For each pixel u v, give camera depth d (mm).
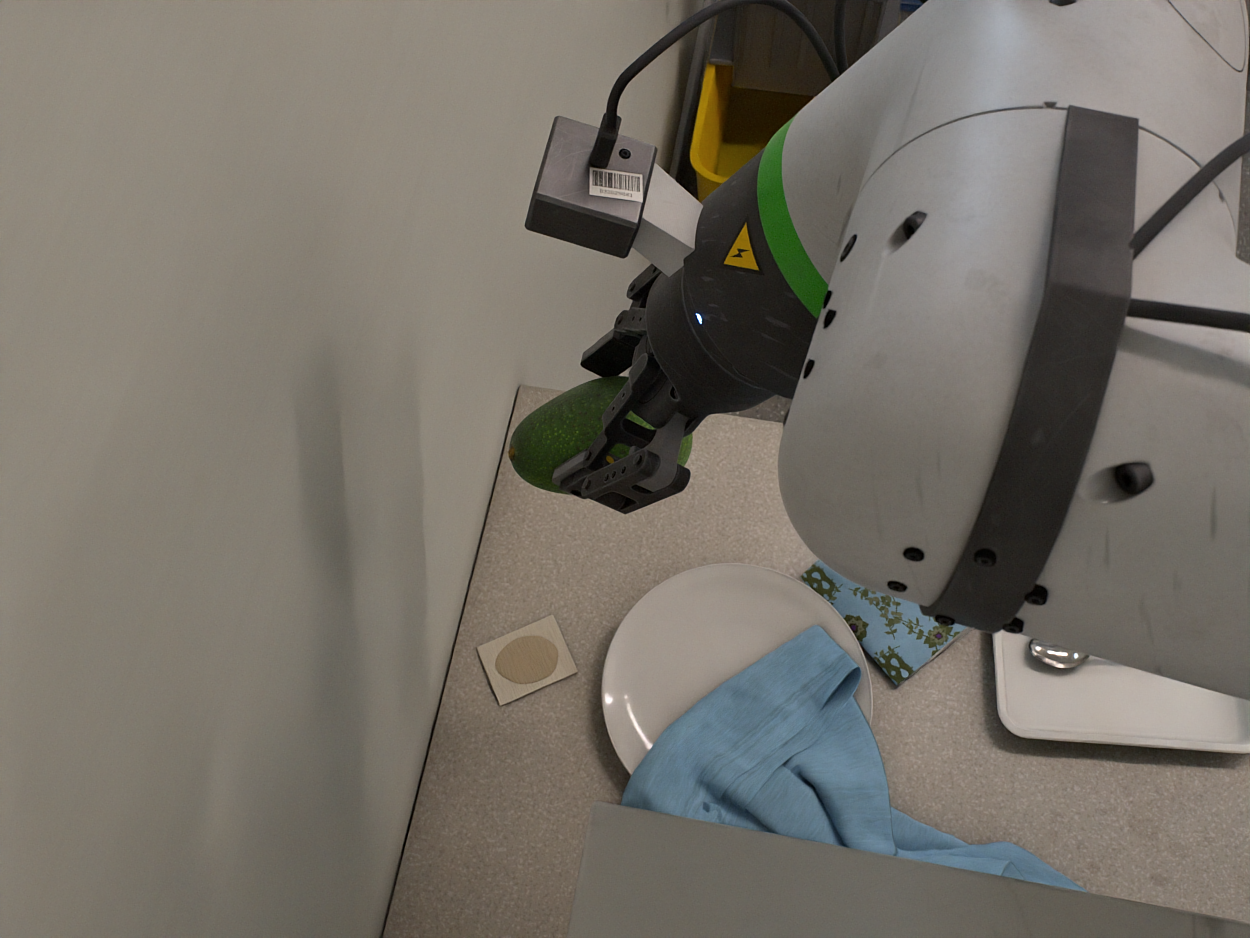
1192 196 256
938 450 244
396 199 571
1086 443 235
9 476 297
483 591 877
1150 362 237
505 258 836
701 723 807
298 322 471
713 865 372
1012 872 762
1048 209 259
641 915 366
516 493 912
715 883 370
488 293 799
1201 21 304
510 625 865
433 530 749
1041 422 237
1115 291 235
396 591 683
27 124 282
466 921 777
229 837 484
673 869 372
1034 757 811
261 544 469
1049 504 239
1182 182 271
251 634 473
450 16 612
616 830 378
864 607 847
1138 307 235
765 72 1839
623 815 380
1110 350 235
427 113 599
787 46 1781
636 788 785
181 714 419
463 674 850
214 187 382
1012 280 249
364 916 727
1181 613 245
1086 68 285
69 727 345
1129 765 807
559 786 813
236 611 454
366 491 596
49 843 344
